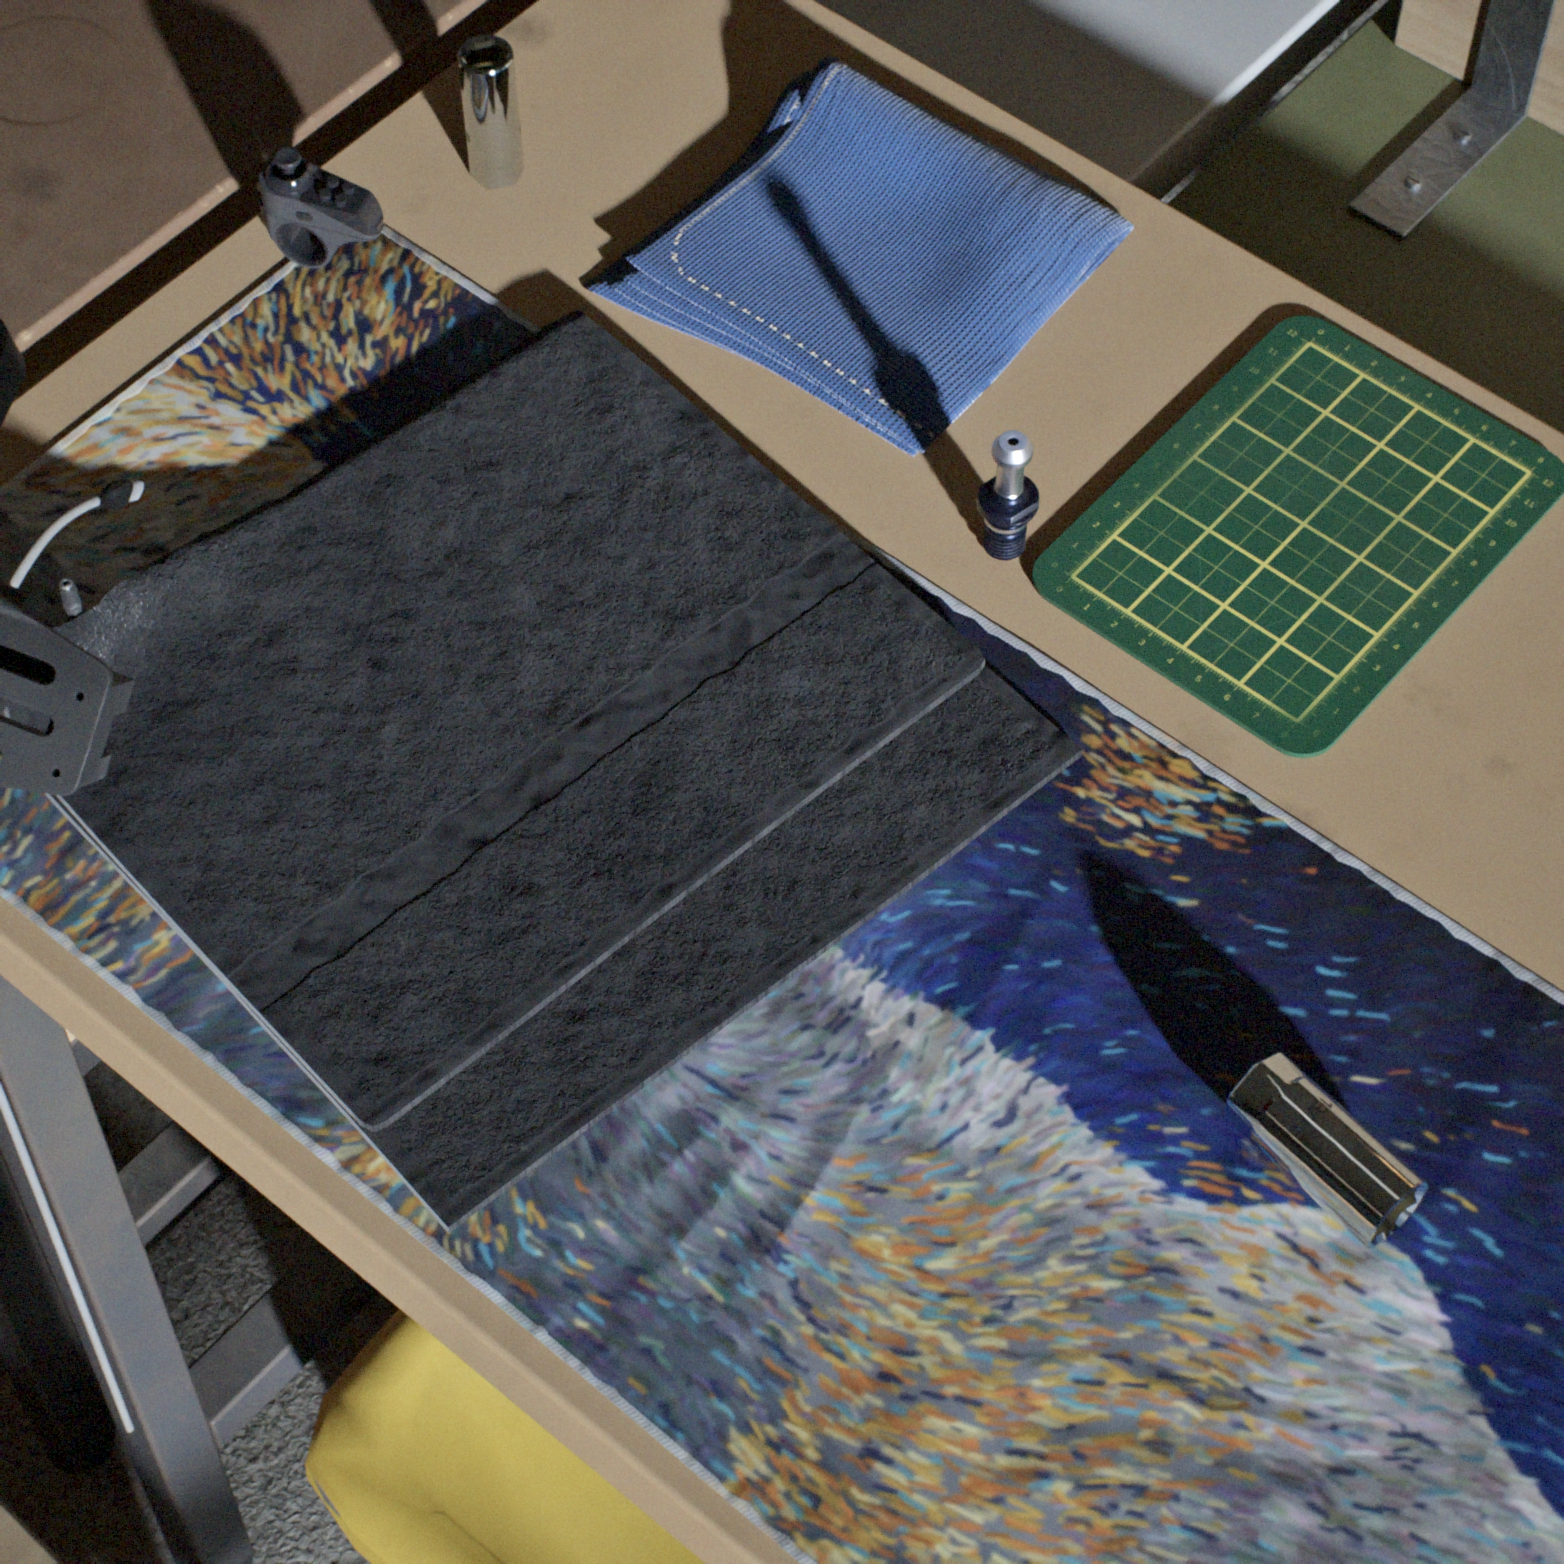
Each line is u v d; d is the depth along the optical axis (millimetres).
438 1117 1049
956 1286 1018
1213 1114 1053
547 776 1122
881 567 1176
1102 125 1463
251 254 1282
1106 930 1094
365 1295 1814
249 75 1341
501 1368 1015
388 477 1202
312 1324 1780
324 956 1080
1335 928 1095
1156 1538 969
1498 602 1176
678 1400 996
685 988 1077
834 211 1285
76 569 1188
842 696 1142
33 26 1360
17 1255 1724
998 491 1162
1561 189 1438
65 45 1353
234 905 1092
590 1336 1008
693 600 1168
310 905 1092
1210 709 1149
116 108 1331
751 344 1244
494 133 1275
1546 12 1412
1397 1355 1003
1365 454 1214
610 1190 1038
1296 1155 1018
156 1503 1805
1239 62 1487
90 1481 1934
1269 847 1114
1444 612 1171
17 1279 1739
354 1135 1050
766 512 1192
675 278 1263
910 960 1088
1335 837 1117
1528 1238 1027
